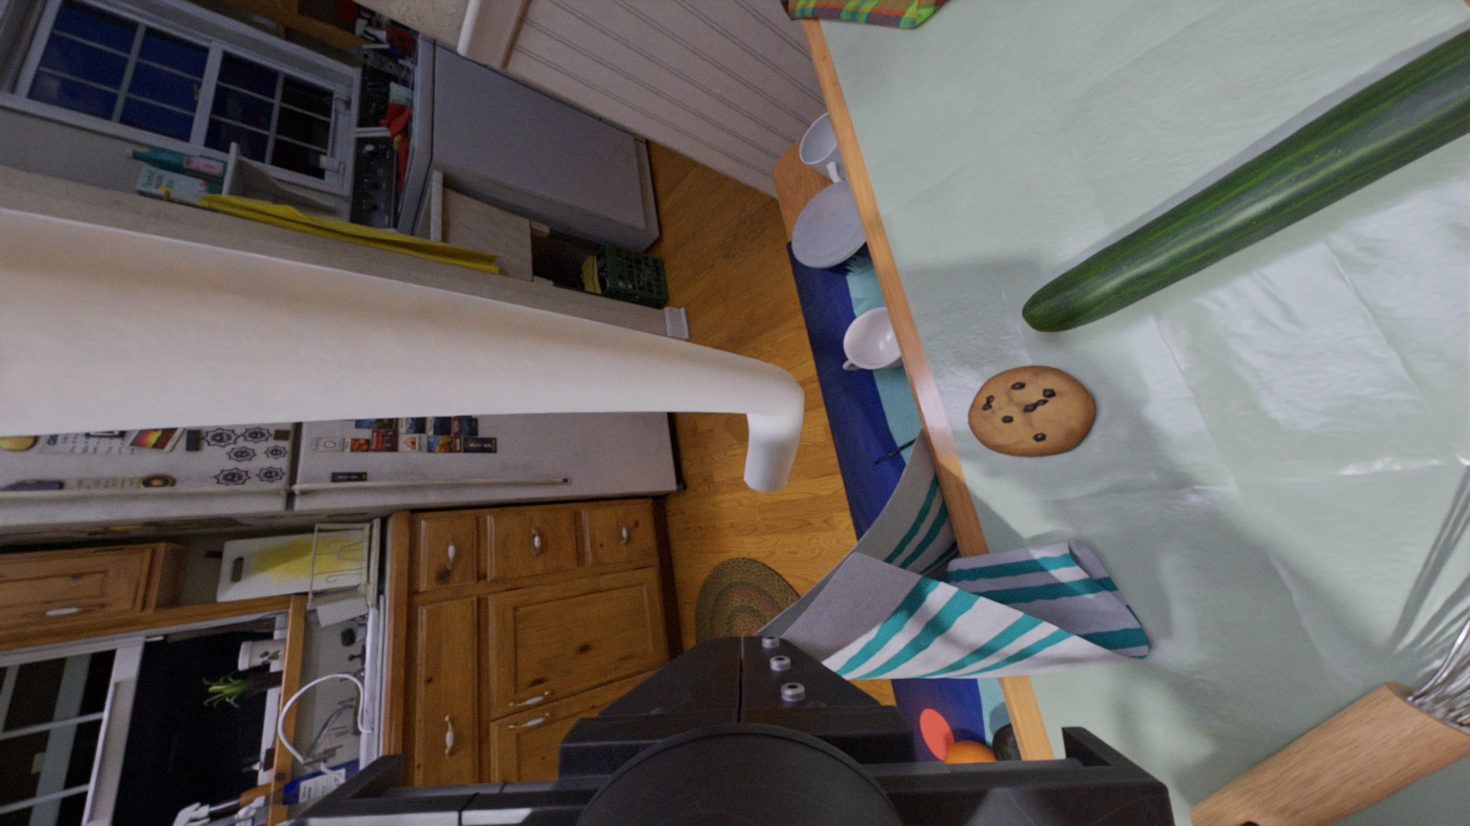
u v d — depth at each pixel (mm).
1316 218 199
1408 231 182
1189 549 220
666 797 67
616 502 1812
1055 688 259
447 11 684
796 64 817
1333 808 171
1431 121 158
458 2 674
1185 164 232
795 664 148
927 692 629
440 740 1261
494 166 1731
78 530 1076
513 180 1760
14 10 1701
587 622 1592
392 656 1256
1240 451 211
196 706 1497
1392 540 180
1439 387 174
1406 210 183
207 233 1138
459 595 1411
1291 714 195
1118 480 243
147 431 1045
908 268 344
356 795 88
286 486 1116
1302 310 200
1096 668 246
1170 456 228
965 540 302
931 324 328
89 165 1672
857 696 124
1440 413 173
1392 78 165
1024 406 269
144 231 1071
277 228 1228
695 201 1992
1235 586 209
